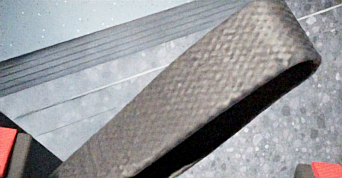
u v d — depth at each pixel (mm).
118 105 1138
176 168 98
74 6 1084
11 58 1057
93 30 1102
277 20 91
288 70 96
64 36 1085
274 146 1272
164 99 95
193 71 93
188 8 1160
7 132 93
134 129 96
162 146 93
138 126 96
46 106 1090
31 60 1068
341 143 1331
